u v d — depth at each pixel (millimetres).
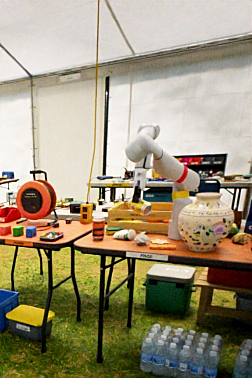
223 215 1608
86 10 4045
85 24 4269
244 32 4049
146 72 4673
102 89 5032
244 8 3713
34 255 4476
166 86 4602
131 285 2536
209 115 4454
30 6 4131
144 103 4802
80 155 5523
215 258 1620
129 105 4913
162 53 4504
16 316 2587
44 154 5843
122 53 4733
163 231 2073
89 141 5375
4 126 6071
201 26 4041
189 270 2793
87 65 5029
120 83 4882
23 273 3901
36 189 2443
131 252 1809
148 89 4721
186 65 4412
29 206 2507
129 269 3264
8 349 2457
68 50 4824
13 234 2260
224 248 1747
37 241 2108
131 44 4513
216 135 4487
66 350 2424
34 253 4603
